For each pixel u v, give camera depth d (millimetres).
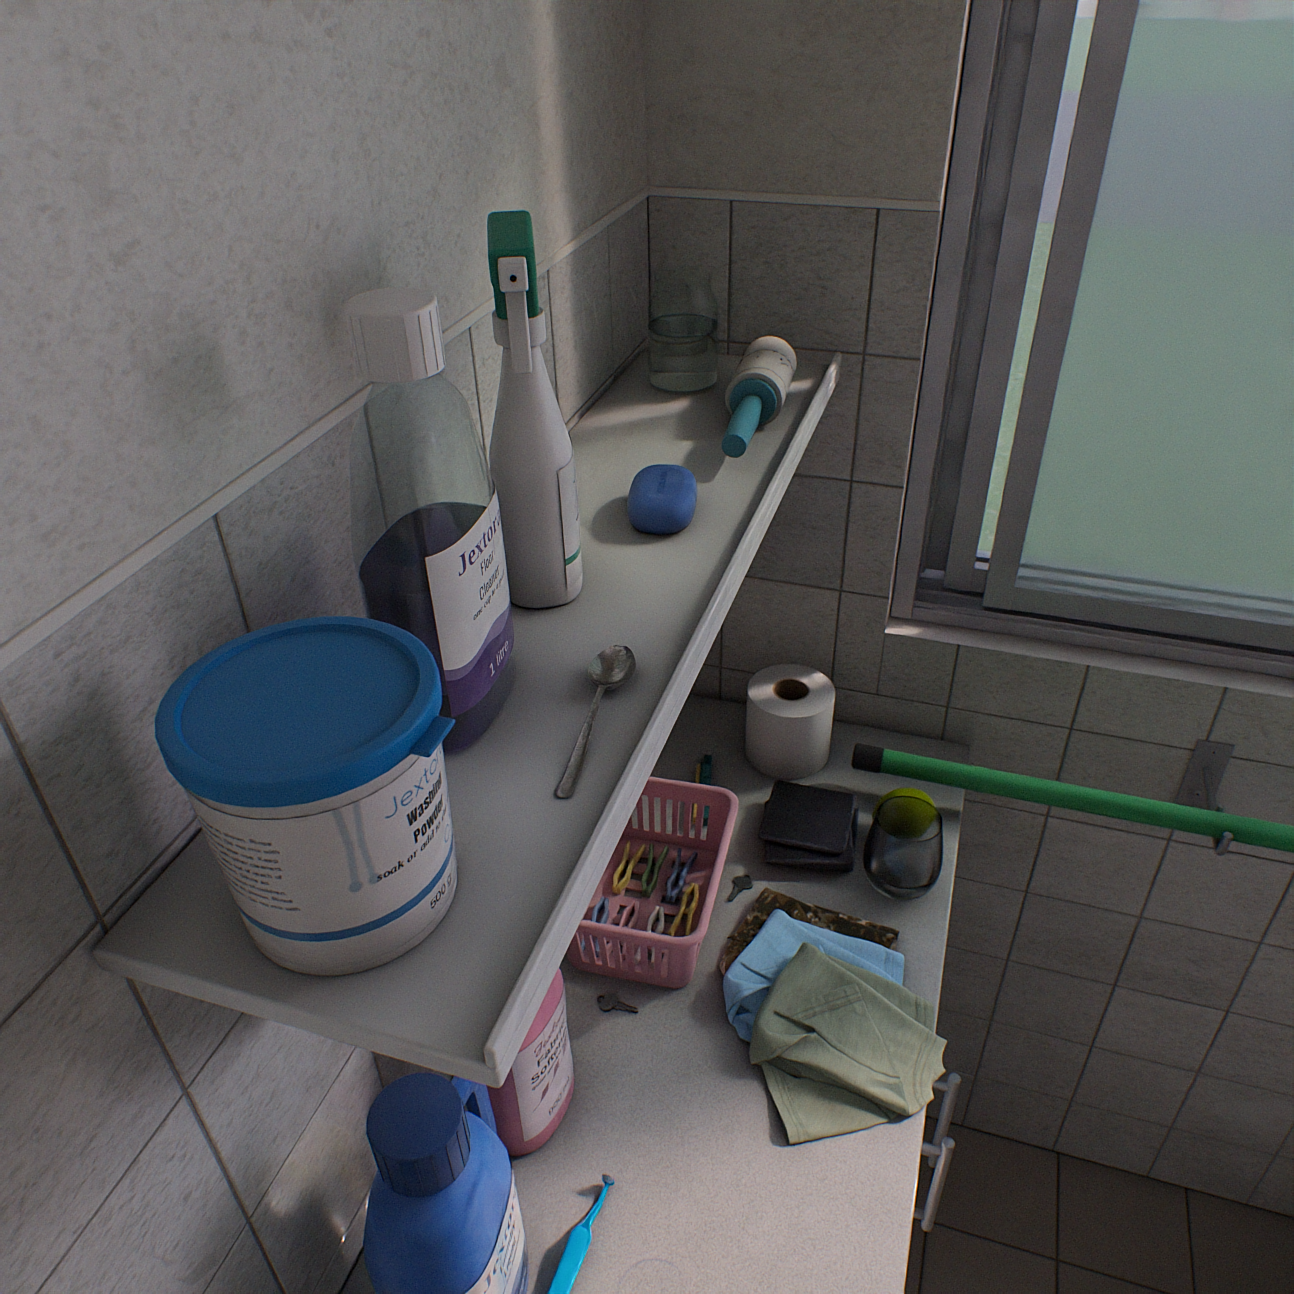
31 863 471
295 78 553
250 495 573
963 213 1051
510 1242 755
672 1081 976
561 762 612
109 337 465
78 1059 519
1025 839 1430
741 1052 999
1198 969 1464
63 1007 504
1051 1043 1642
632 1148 925
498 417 683
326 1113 769
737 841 1221
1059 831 1404
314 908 462
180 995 587
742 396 968
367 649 489
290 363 587
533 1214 880
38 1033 492
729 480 901
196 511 531
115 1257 571
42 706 463
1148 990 1516
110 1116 548
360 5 594
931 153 998
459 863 550
